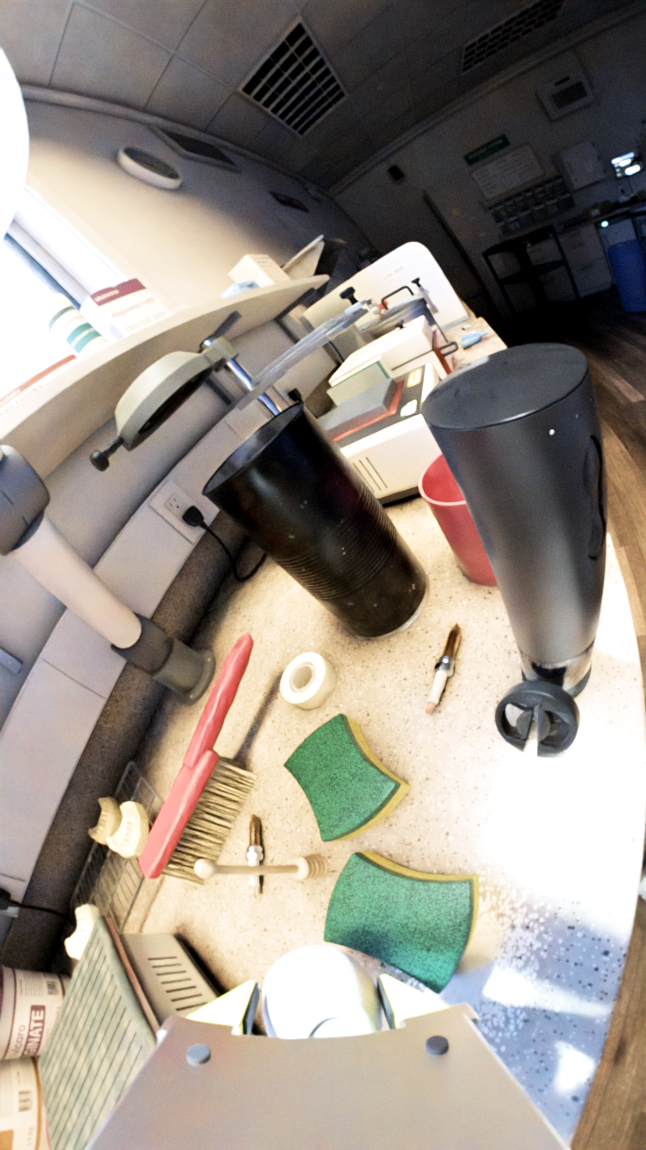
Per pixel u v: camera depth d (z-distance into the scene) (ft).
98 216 1.400
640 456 2.935
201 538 1.987
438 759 0.587
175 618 1.764
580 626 0.297
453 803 0.492
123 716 1.399
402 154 5.587
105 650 1.352
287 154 4.491
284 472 0.612
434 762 0.588
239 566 2.032
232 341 2.517
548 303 6.982
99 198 1.366
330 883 0.492
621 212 3.344
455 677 0.700
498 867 0.338
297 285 2.134
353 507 0.709
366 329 2.538
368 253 6.824
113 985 0.215
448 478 0.830
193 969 0.356
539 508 0.205
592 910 0.178
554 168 3.757
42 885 0.713
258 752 0.932
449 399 0.226
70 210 1.158
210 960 0.411
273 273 2.291
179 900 0.613
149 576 1.611
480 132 3.793
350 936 0.322
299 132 3.648
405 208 7.677
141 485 1.778
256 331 2.791
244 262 2.091
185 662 1.359
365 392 1.402
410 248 2.256
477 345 1.996
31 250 1.250
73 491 1.445
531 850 0.323
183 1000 0.246
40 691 1.052
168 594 1.758
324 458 0.653
